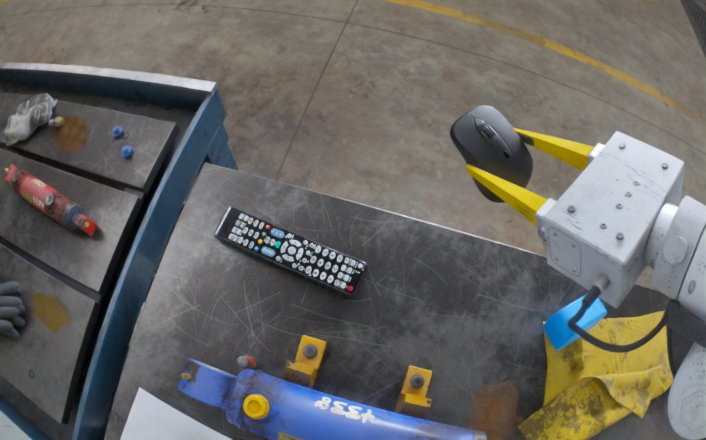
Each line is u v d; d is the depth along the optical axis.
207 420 0.506
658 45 2.077
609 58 1.969
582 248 0.270
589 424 0.480
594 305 0.490
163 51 1.958
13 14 2.351
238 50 1.932
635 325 0.541
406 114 1.771
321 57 1.900
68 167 0.743
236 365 0.536
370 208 0.620
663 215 0.244
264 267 0.588
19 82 0.926
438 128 1.745
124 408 0.505
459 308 0.564
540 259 0.589
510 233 1.567
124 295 0.638
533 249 1.541
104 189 0.705
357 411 0.432
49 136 0.760
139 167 0.721
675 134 1.781
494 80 1.855
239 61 1.902
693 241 0.210
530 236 1.561
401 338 0.550
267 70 1.874
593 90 1.861
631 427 0.479
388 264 0.589
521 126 1.756
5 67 0.848
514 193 0.349
